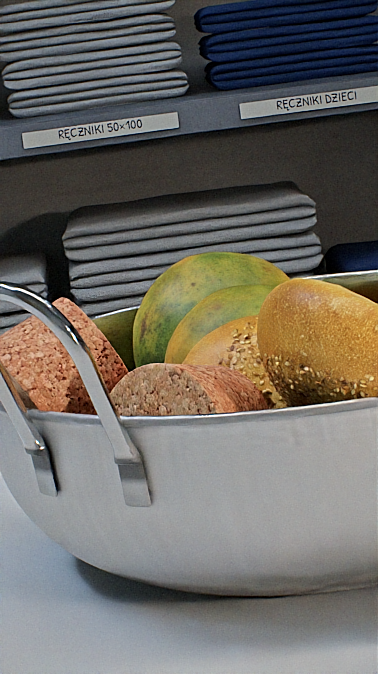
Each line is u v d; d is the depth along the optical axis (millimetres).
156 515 568
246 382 593
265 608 600
